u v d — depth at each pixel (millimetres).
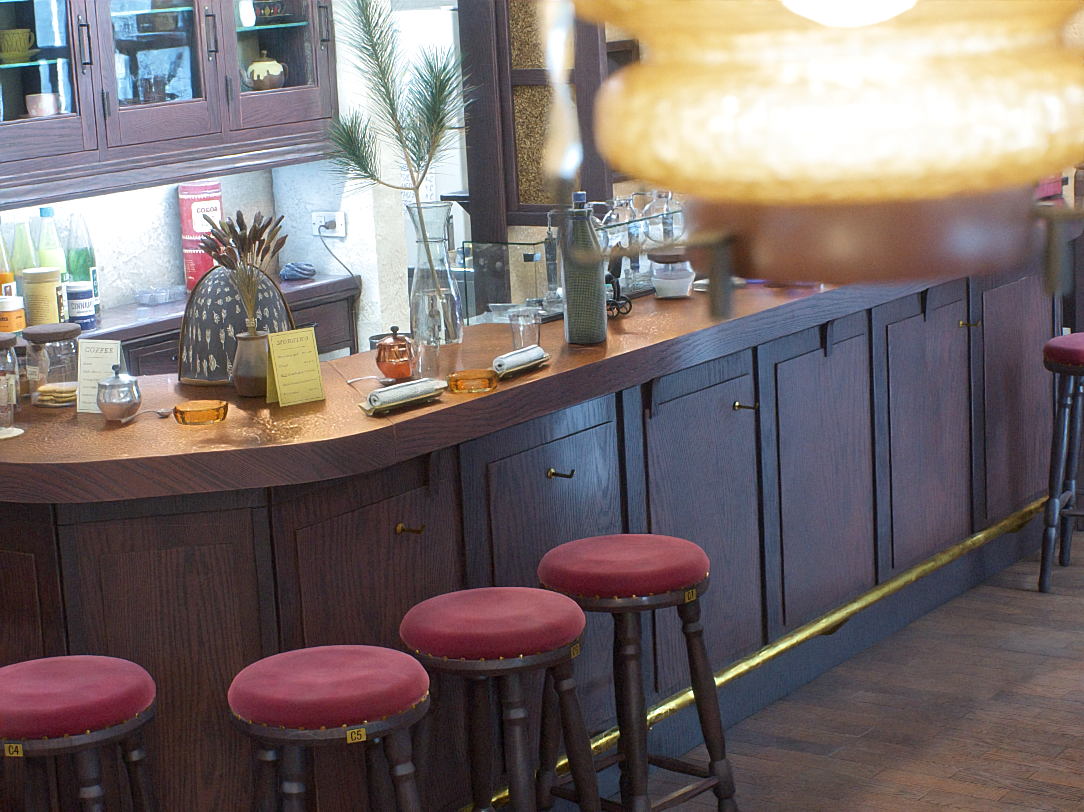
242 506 4104
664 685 5243
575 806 4973
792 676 5717
